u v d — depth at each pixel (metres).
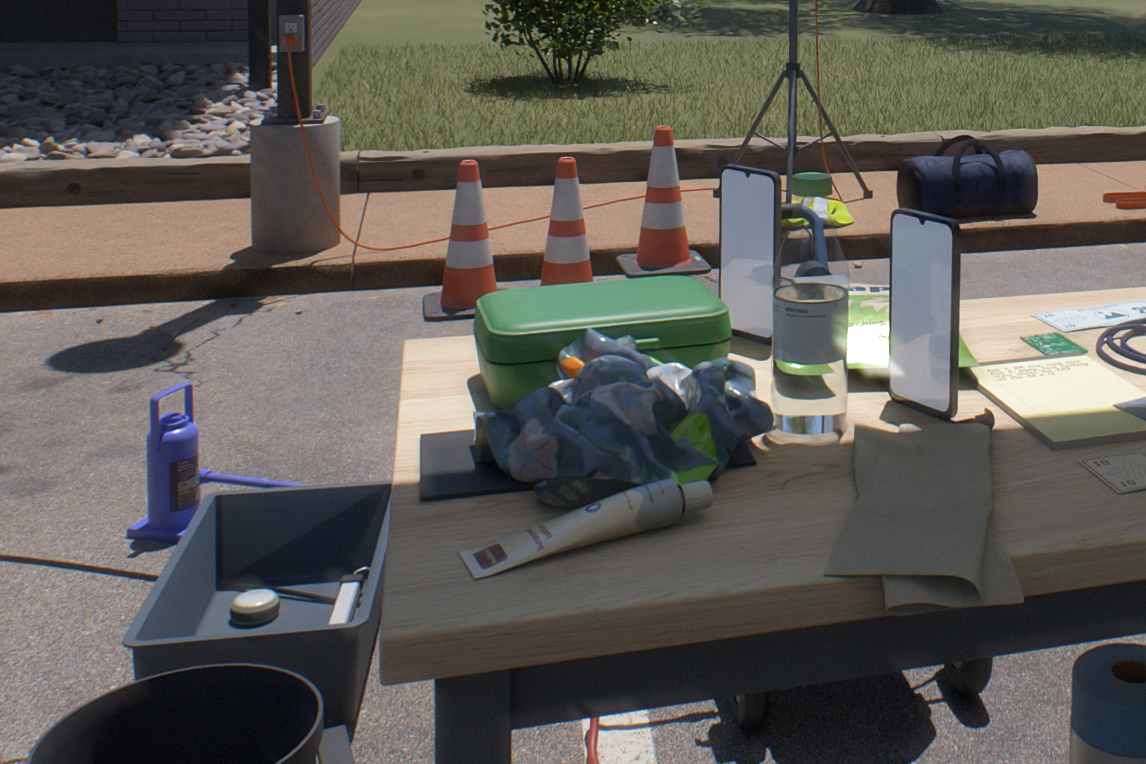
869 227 5.367
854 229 5.339
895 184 6.183
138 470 3.268
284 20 4.805
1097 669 1.411
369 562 2.792
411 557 0.955
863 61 10.726
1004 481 1.097
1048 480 1.100
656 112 8.098
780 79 5.692
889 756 2.227
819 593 0.932
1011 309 1.560
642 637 0.899
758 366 1.356
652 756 2.216
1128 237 5.627
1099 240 5.590
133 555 2.852
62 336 4.230
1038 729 2.306
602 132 7.348
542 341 1.221
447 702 0.895
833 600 0.935
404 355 1.371
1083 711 1.380
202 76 7.892
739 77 9.735
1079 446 1.168
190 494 2.945
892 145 6.510
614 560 0.955
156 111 6.745
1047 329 1.489
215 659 2.218
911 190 5.466
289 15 4.818
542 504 1.041
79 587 2.719
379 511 2.794
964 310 1.553
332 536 2.774
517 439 1.075
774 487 1.078
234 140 5.954
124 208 5.467
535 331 1.220
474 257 4.531
